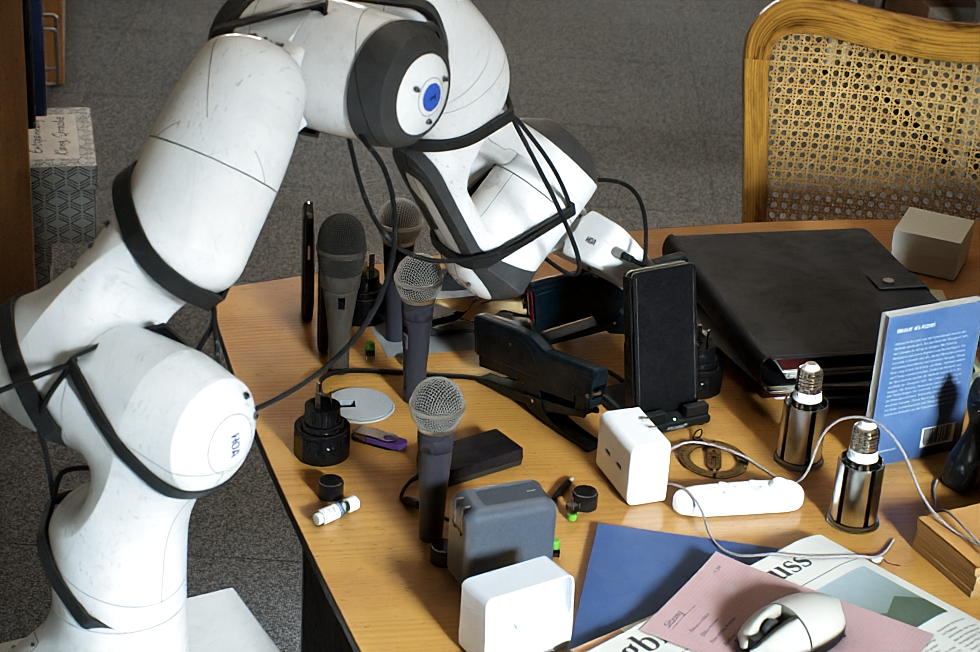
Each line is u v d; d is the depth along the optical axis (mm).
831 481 2038
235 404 1546
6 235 3570
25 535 3218
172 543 1638
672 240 2377
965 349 2054
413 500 1936
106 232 1595
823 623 1722
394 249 1647
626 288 2072
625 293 2075
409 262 2060
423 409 1820
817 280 2299
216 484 1564
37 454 3442
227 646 1881
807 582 1832
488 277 1992
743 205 3076
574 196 2011
